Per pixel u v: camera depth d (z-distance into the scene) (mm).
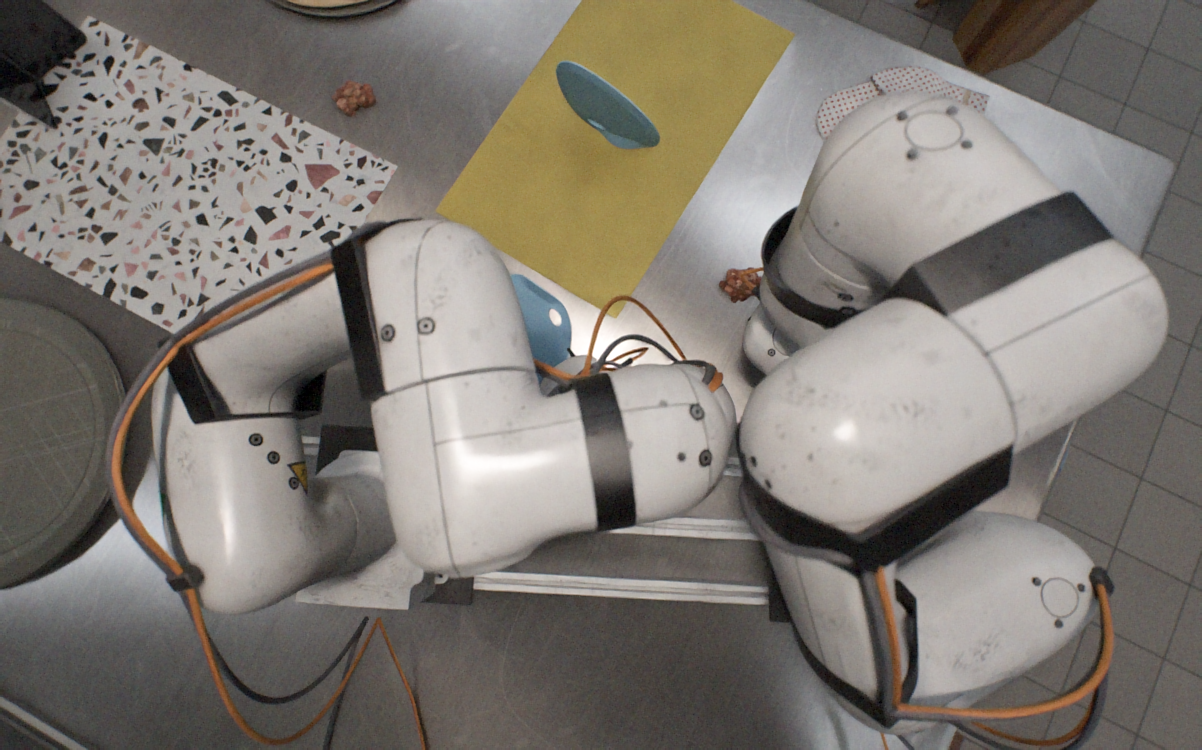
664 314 669
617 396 261
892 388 208
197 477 339
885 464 206
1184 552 1500
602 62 716
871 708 289
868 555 210
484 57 722
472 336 256
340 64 723
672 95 708
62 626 625
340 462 547
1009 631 320
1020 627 321
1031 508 630
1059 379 210
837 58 715
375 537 476
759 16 723
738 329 665
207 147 707
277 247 687
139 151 708
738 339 663
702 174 692
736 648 613
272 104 716
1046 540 341
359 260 256
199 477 339
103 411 651
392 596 528
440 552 242
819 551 223
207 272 683
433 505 241
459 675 612
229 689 613
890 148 244
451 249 265
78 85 722
